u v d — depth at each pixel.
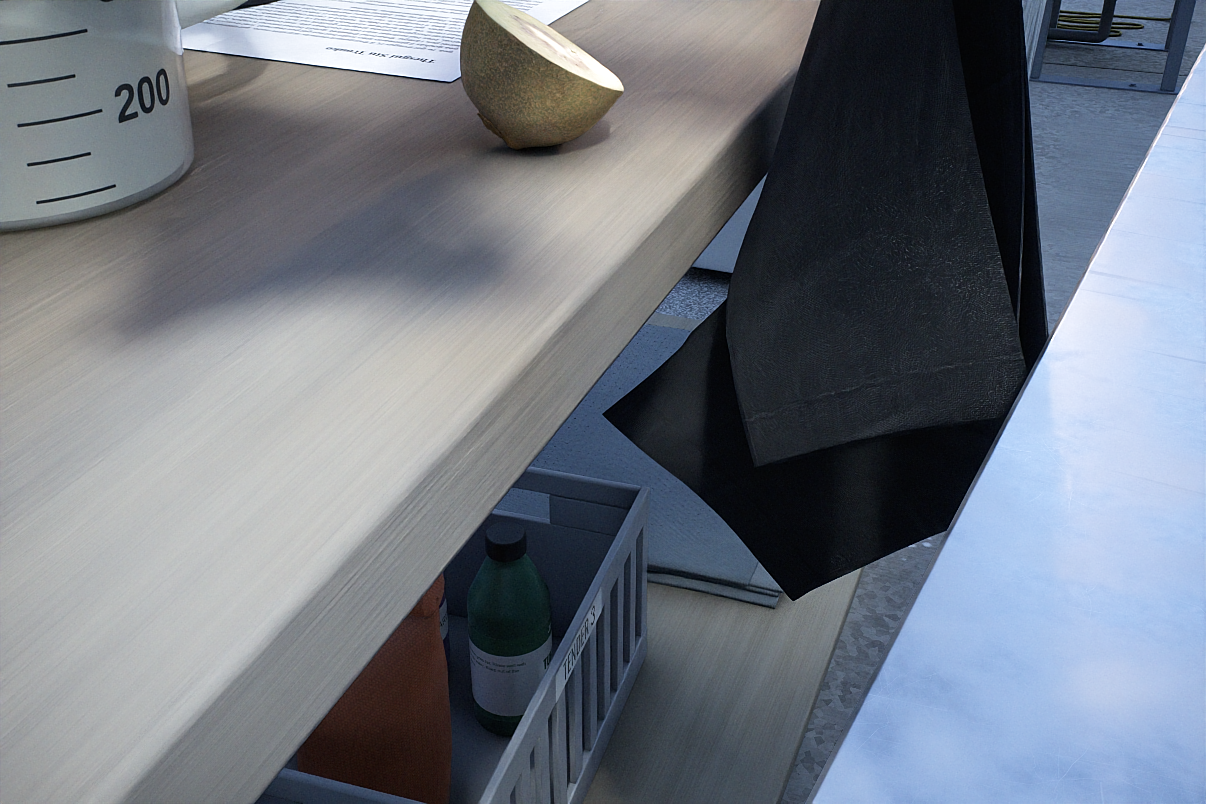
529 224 0.388
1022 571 0.291
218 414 0.292
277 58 0.537
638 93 0.499
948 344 0.436
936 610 0.279
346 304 0.341
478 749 1.141
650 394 0.578
